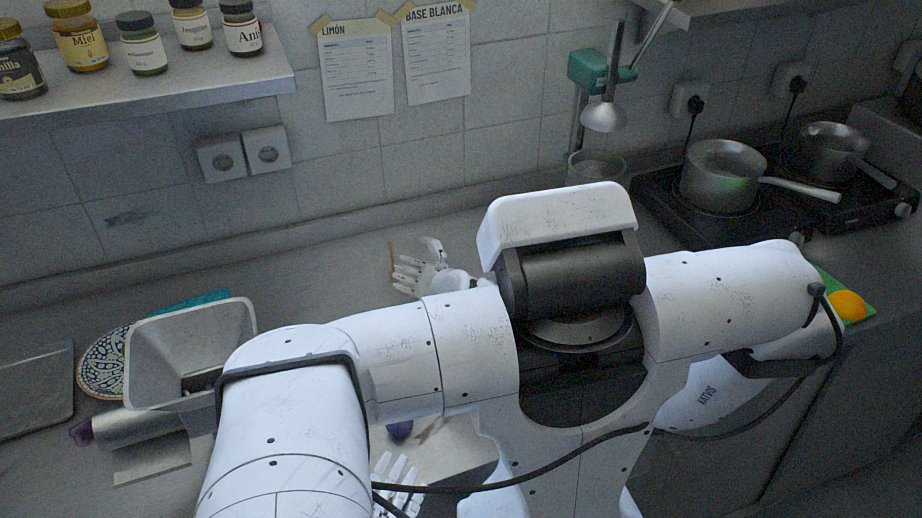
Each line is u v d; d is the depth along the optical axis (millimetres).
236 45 1021
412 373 482
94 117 915
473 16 1319
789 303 552
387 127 1399
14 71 886
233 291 1361
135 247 1345
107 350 1211
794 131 1892
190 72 993
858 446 1793
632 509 684
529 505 594
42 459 1042
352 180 1446
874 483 1993
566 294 500
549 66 1461
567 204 521
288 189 1399
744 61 1677
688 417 700
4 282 1284
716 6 1248
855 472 2023
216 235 1400
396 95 1361
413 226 1545
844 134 1642
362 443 382
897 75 1948
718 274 546
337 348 455
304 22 1200
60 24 955
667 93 1644
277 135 1267
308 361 425
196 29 1037
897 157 1665
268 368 420
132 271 1353
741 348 609
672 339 525
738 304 538
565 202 521
